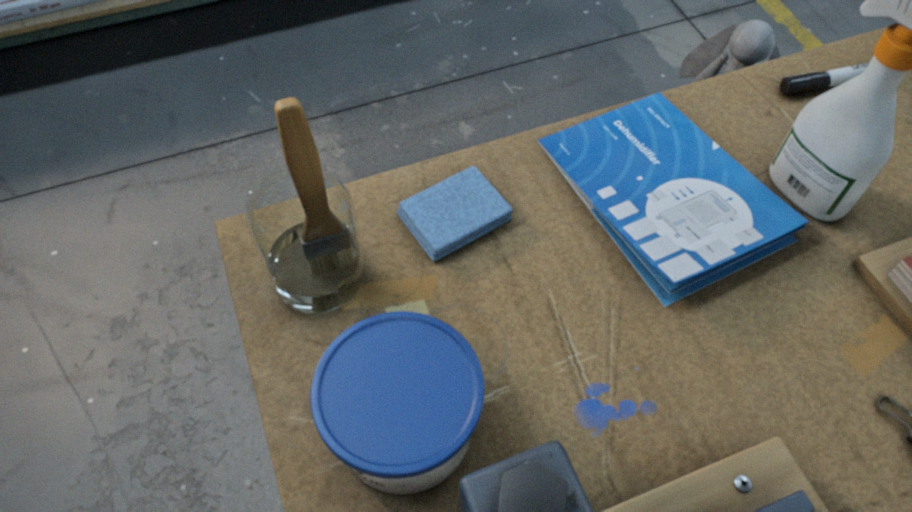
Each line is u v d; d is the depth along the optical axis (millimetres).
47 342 1493
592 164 669
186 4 1836
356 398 465
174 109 1877
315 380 470
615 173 660
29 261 1604
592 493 506
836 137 580
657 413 540
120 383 1445
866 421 539
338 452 443
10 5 1706
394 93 1923
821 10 2152
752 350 571
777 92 738
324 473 511
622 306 592
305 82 1942
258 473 1348
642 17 2120
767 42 1522
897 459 523
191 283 1579
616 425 534
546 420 535
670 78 1974
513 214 643
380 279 603
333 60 1993
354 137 1831
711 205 629
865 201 658
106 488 1328
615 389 550
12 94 1898
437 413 461
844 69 734
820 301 598
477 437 527
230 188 1731
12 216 1674
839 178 596
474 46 2035
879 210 653
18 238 1639
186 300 1555
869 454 525
